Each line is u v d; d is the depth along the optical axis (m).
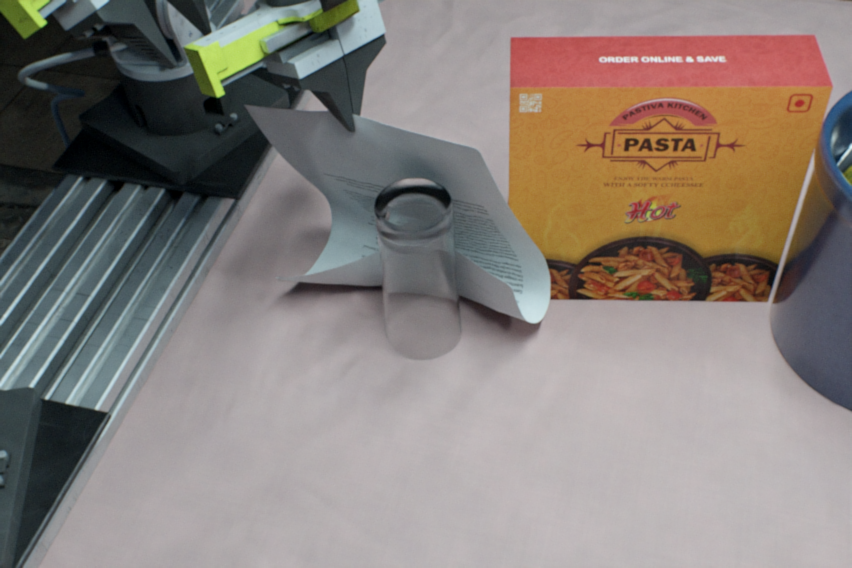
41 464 0.676
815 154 0.671
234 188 0.862
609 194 0.728
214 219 0.850
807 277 0.700
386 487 0.703
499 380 0.763
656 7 1.107
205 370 0.784
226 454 0.729
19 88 2.658
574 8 1.114
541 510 0.684
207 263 0.850
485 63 1.051
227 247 0.879
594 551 0.661
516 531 0.674
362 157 0.733
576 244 0.768
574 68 0.675
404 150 0.696
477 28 1.097
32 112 2.581
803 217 0.701
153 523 0.693
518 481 0.701
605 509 0.682
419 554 0.666
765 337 0.778
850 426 0.718
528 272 0.781
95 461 0.723
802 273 0.707
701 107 0.665
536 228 0.758
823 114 0.663
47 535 0.677
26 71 0.850
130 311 0.784
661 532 0.668
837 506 0.675
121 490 0.712
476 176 0.675
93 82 2.660
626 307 0.807
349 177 0.776
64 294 0.795
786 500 0.680
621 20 1.093
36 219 0.857
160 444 0.738
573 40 0.698
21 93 2.642
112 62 2.721
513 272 0.791
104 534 0.689
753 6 1.099
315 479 0.710
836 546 0.655
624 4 1.115
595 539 0.667
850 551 0.652
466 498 0.694
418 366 0.776
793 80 0.653
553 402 0.746
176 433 0.744
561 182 0.722
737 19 1.083
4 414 0.688
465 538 0.673
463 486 0.700
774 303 0.776
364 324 0.809
